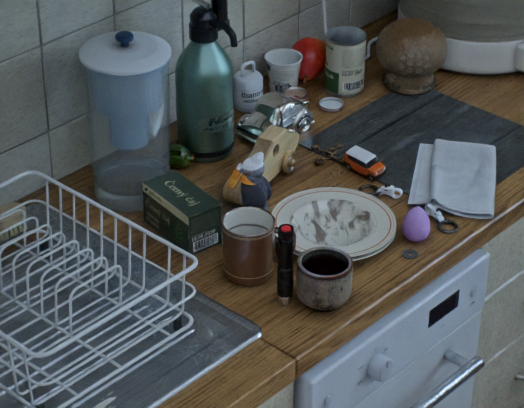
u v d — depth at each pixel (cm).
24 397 190.2
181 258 216.6
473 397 251.2
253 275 209.3
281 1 263.0
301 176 236.8
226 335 200.2
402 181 235.1
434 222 225.4
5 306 206.7
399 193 232.6
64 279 212.2
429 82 260.9
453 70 267.4
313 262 207.9
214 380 192.5
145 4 236.0
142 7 235.7
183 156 236.3
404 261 216.3
